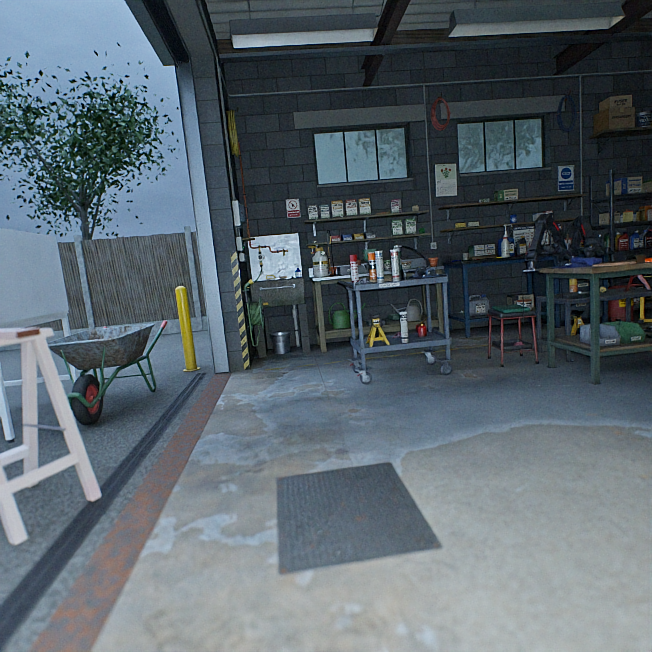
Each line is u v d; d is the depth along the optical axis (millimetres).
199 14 3520
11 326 3143
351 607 1293
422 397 3163
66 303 3959
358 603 1306
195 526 1789
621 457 2032
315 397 3401
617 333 3161
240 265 4724
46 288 3643
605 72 5618
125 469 2401
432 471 2064
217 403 3481
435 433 2502
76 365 3439
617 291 3944
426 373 3801
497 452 2197
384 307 5764
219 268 4431
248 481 2133
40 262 3593
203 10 3830
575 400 2821
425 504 1795
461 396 3106
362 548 1553
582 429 2375
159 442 2764
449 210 5679
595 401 2771
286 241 5533
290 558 1535
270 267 5556
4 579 1571
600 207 5864
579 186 5799
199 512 1893
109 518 1917
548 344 3609
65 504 2078
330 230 5572
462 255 5748
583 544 1471
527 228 5794
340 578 1417
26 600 1450
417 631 1190
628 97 5431
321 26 3689
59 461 2003
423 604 1280
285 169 5425
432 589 1334
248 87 5264
